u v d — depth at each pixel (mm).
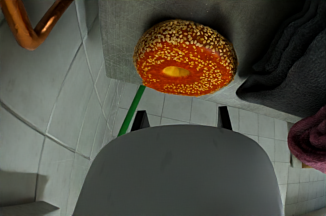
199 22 141
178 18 140
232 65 139
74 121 302
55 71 191
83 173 411
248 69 186
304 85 103
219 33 137
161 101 989
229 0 114
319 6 69
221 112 83
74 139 316
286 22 106
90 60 319
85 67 301
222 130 58
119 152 54
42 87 167
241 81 210
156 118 950
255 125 1067
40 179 180
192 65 144
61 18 163
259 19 122
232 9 121
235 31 142
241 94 195
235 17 128
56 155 234
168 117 965
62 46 191
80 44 252
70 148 303
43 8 120
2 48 83
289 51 108
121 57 202
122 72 231
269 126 1090
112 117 771
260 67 160
